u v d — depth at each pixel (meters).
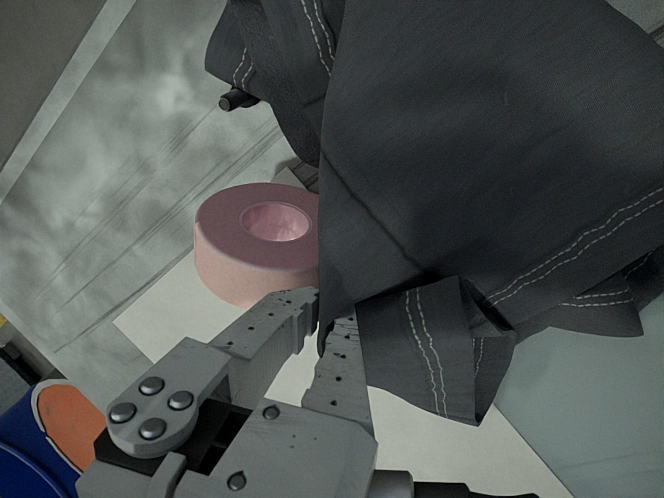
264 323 0.175
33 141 0.315
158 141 0.278
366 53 0.170
